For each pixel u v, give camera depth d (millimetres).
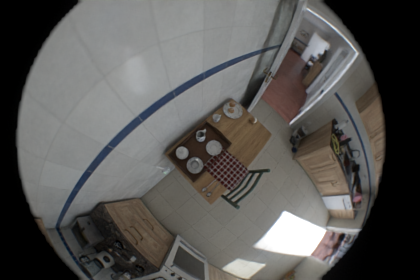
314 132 1360
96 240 358
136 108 408
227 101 1139
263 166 1591
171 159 885
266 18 375
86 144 293
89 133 283
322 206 1185
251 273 844
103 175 486
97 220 518
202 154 892
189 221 1317
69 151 226
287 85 2316
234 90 1043
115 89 275
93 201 519
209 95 778
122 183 730
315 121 1270
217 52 470
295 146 1702
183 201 1424
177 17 207
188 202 1420
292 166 1571
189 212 1367
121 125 402
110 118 333
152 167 974
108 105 292
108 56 177
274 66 741
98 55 151
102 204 587
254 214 1331
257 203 1392
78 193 348
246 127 988
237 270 919
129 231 640
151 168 973
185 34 286
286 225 1191
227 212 1364
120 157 528
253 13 308
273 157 1638
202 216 1347
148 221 964
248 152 907
